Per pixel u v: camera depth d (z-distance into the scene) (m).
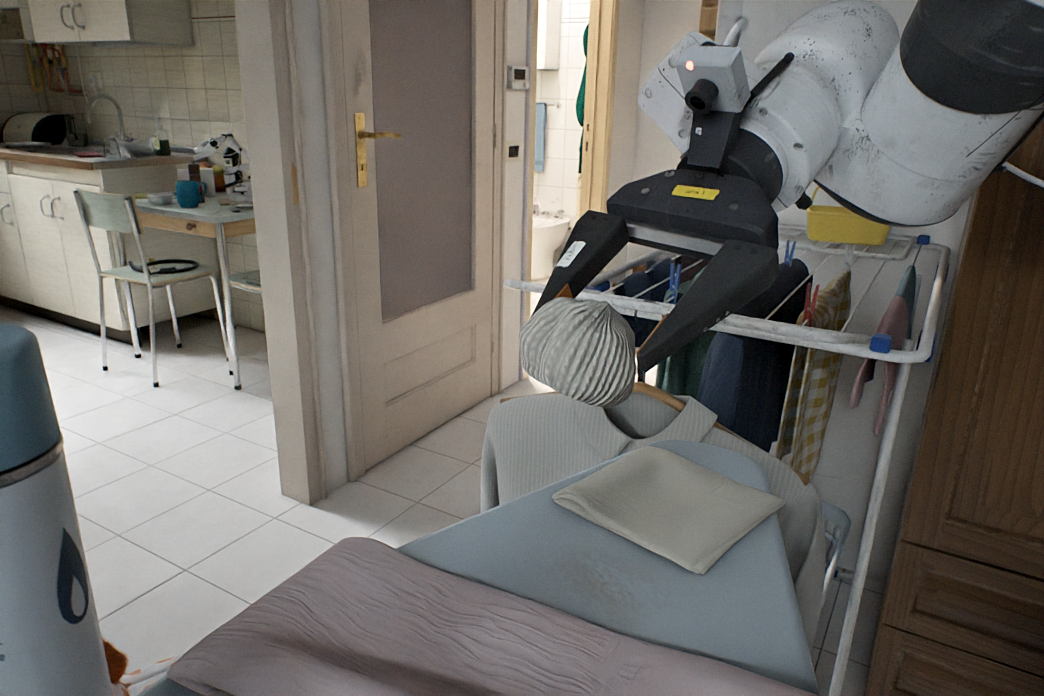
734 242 0.418
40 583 0.276
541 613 0.470
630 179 4.007
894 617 1.402
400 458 2.580
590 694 0.414
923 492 1.313
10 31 3.876
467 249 2.788
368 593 0.489
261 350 3.612
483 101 2.668
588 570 0.533
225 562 1.990
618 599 0.503
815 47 0.495
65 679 0.292
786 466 0.851
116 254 3.424
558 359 0.369
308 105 1.985
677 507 0.610
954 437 1.262
